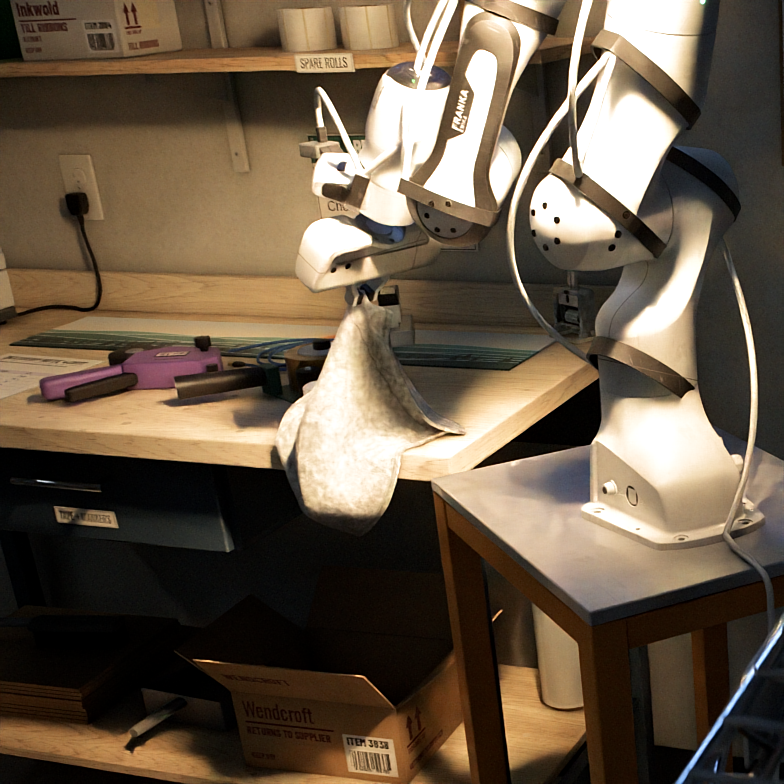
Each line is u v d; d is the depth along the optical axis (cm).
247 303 259.2
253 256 257.5
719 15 213.3
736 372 236.1
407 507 269.2
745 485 156.8
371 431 188.4
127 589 301.8
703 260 155.0
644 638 145.1
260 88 243.2
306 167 246.6
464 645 184.9
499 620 273.1
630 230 146.5
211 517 204.7
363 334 183.5
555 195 144.1
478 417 197.2
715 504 156.0
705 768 31.0
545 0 148.7
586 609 141.4
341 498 185.1
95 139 258.3
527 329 241.1
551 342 231.2
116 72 223.3
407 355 228.2
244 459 193.3
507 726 250.0
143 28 229.8
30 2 227.6
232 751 246.8
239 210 254.5
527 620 270.9
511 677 266.7
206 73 238.7
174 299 264.2
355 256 173.2
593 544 156.5
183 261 262.9
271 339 242.2
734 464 158.8
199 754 246.4
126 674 267.5
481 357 224.8
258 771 240.3
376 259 176.0
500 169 162.1
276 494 214.1
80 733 255.2
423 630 250.8
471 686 187.6
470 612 183.7
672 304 154.4
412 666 253.2
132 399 213.9
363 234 171.5
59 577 307.0
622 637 143.5
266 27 238.2
